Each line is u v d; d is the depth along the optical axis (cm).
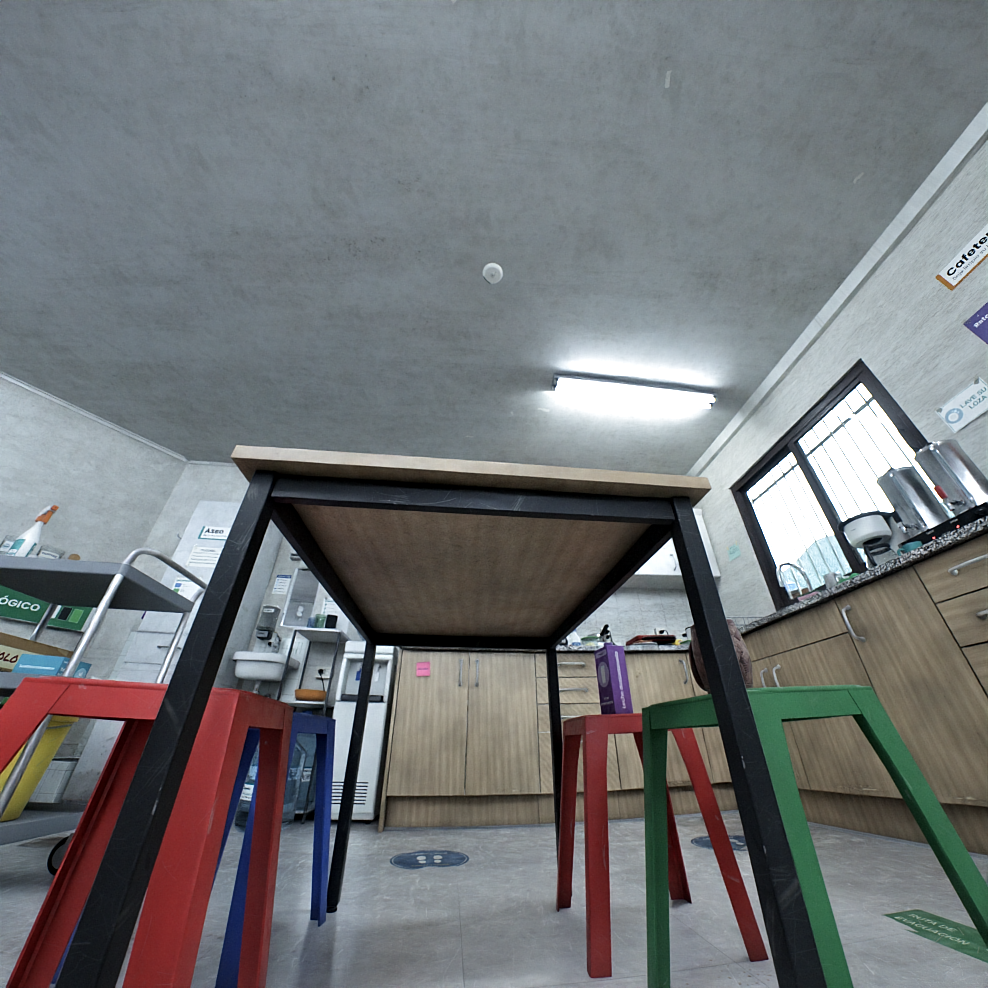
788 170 163.6
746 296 215.2
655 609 314.4
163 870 36.2
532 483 56.6
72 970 25.7
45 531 246.3
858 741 138.9
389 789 183.3
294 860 128.6
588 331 236.3
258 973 49.9
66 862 52.2
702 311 223.8
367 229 186.0
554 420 301.7
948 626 114.7
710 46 131.8
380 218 182.0
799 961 31.0
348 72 137.9
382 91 142.9
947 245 157.9
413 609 107.3
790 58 133.4
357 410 290.3
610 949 65.9
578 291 214.7
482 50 133.8
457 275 206.7
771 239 188.8
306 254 195.0
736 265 200.6
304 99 143.9
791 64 134.7
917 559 123.2
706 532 325.9
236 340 236.6
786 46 130.7
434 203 177.2
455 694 211.7
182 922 34.3
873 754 132.8
